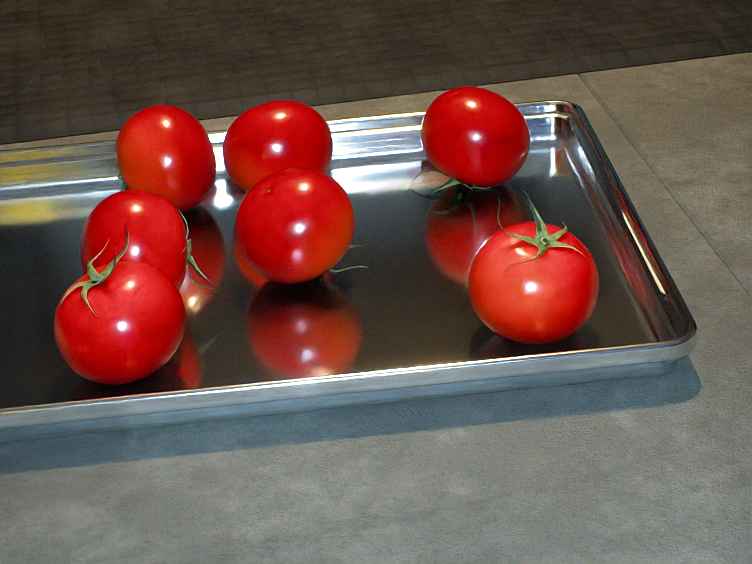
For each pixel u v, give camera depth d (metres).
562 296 0.900
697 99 1.217
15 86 1.293
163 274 0.917
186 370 0.931
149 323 0.889
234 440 0.871
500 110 1.072
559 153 1.148
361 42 1.334
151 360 0.896
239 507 0.821
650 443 0.849
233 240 1.063
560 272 0.901
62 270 1.041
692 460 0.834
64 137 1.219
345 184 1.124
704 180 1.103
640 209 1.072
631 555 0.773
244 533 0.803
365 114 1.226
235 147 1.073
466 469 0.838
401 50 1.315
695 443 0.847
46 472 0.856
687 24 1.329
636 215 1.003
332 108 1.238
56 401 0.911
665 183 1.104
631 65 1.276
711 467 0.828
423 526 0.800
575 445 0.851
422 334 0.951
